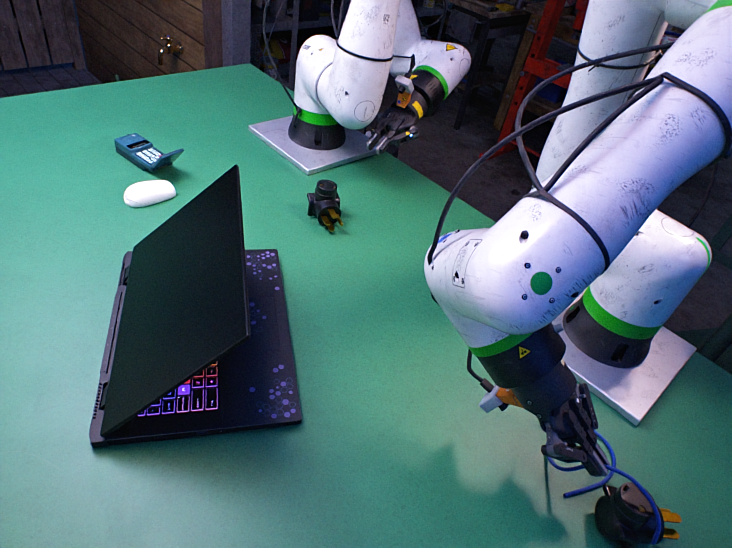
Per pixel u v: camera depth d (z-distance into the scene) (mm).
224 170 1221
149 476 652
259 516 636
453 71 1224
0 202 1010
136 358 702
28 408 697
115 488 635
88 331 808
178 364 634
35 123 1252
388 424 763
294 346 848
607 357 894
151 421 688
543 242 452
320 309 921
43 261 907
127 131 1289
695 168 487
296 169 1274
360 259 1045
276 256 982
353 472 698
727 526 721
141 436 670
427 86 1190
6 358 750
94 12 3075
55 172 1113
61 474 638
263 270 946
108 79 3305
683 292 803
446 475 715
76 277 891
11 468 634
